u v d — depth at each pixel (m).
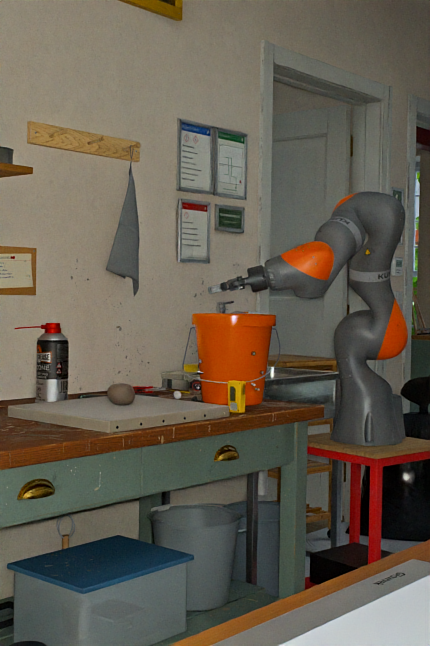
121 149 3.134
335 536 3.458
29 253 2.860
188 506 2.916
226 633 0.760
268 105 3.757
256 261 3.753
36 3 2.863
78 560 2.449
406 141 4.661
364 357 3.043
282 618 0.738
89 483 2.149
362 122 4.507
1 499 1.959
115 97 3.129
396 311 3.005
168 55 3.320
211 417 2.452
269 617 0.799
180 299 3.411
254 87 3.706
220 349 2.728
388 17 4.486
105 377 3.136
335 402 3.451
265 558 3.242
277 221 4.797
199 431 2.372
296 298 4.728
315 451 3.030
